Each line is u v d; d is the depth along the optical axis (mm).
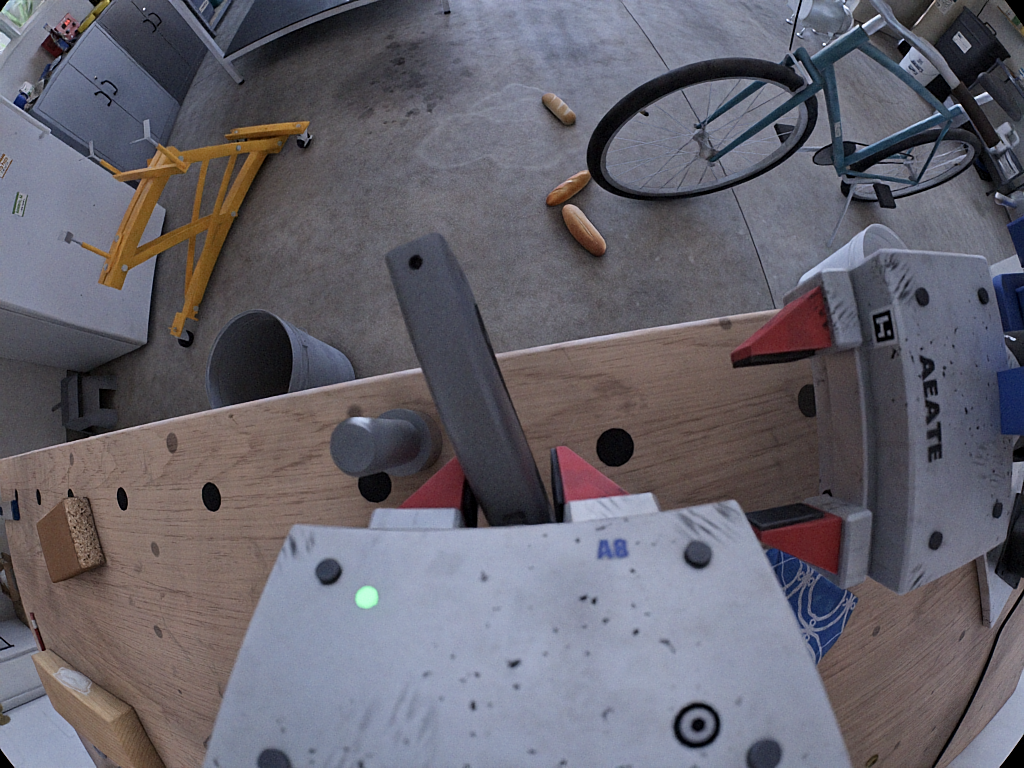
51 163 563
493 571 68
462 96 1241
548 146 1182
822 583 151
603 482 109
